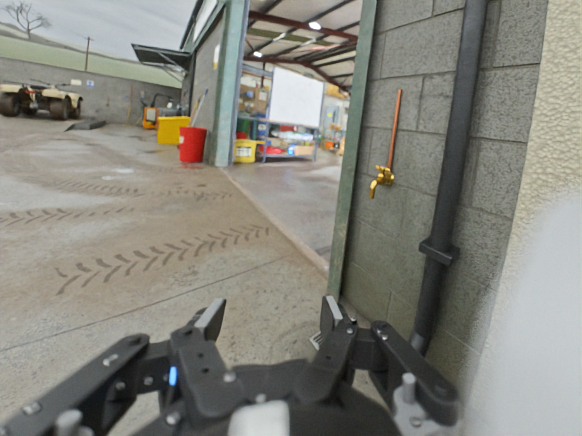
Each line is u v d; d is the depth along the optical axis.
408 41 0.816
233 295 0.923
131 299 0.796
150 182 2.131
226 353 0.672
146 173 2.392
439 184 0.638
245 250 1.270
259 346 0.717
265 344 0.728
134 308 0.761
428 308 0.630
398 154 0.827
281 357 0.692
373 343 0.103
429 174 0.733
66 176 1.885
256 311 0.861
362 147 0.966
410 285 0.761
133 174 2.284
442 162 0.638
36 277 0.773
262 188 2.502
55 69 5.954
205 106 4.000
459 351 0.627
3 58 5.092
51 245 0.976
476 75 0.586
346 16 6.403
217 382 0.056
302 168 3.999
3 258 0.810
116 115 7.240
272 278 1.071
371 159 0.924
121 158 2.850
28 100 4.463
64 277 0.814
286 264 1.200
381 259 0.860
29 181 1.617
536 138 0.531
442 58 0.717
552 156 0.506
